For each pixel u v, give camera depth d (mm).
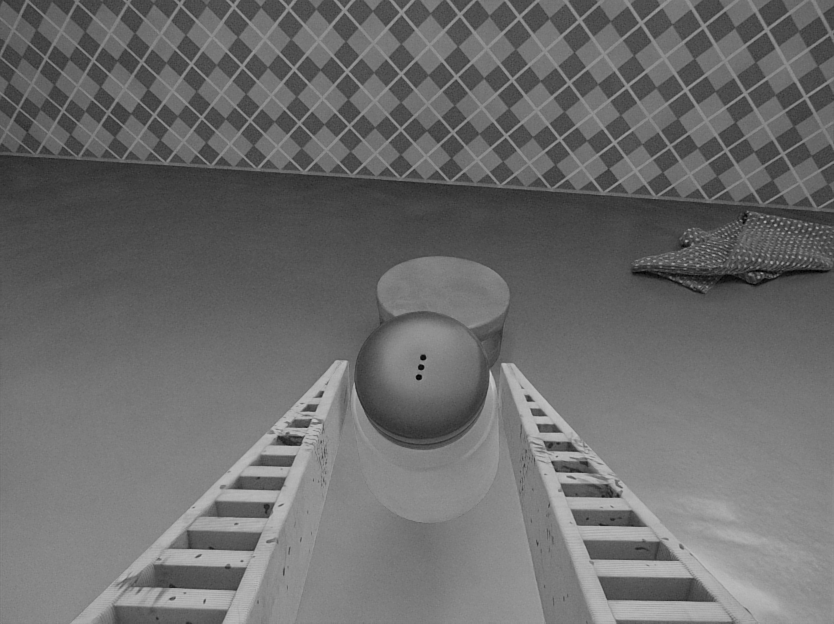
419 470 174
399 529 305
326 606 270
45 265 516
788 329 458
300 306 471
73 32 635
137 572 86
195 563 89
